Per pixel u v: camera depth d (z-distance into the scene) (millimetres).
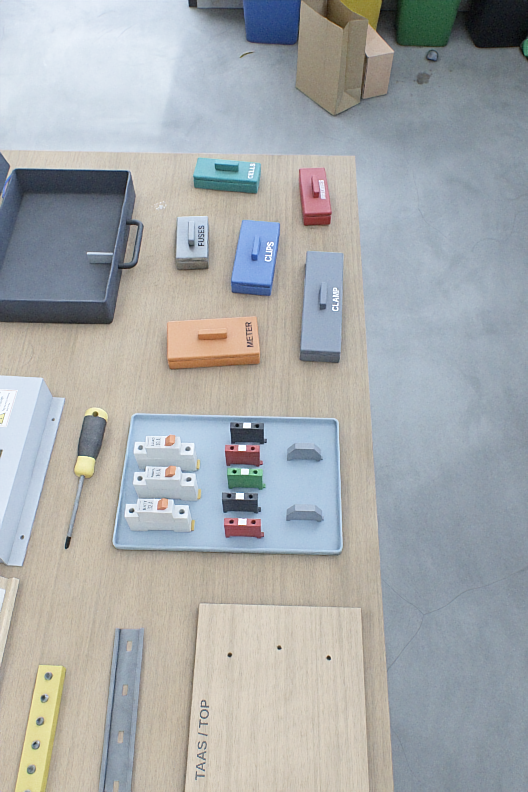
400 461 1910
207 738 769
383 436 1952
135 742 781
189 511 888
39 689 794
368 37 2713
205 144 2618
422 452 1925
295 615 840
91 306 1055
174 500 934
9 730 787
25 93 2785
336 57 2514
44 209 1227
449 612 1692
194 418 994
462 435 1953
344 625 834
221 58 2911
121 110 2727
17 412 944
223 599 866
